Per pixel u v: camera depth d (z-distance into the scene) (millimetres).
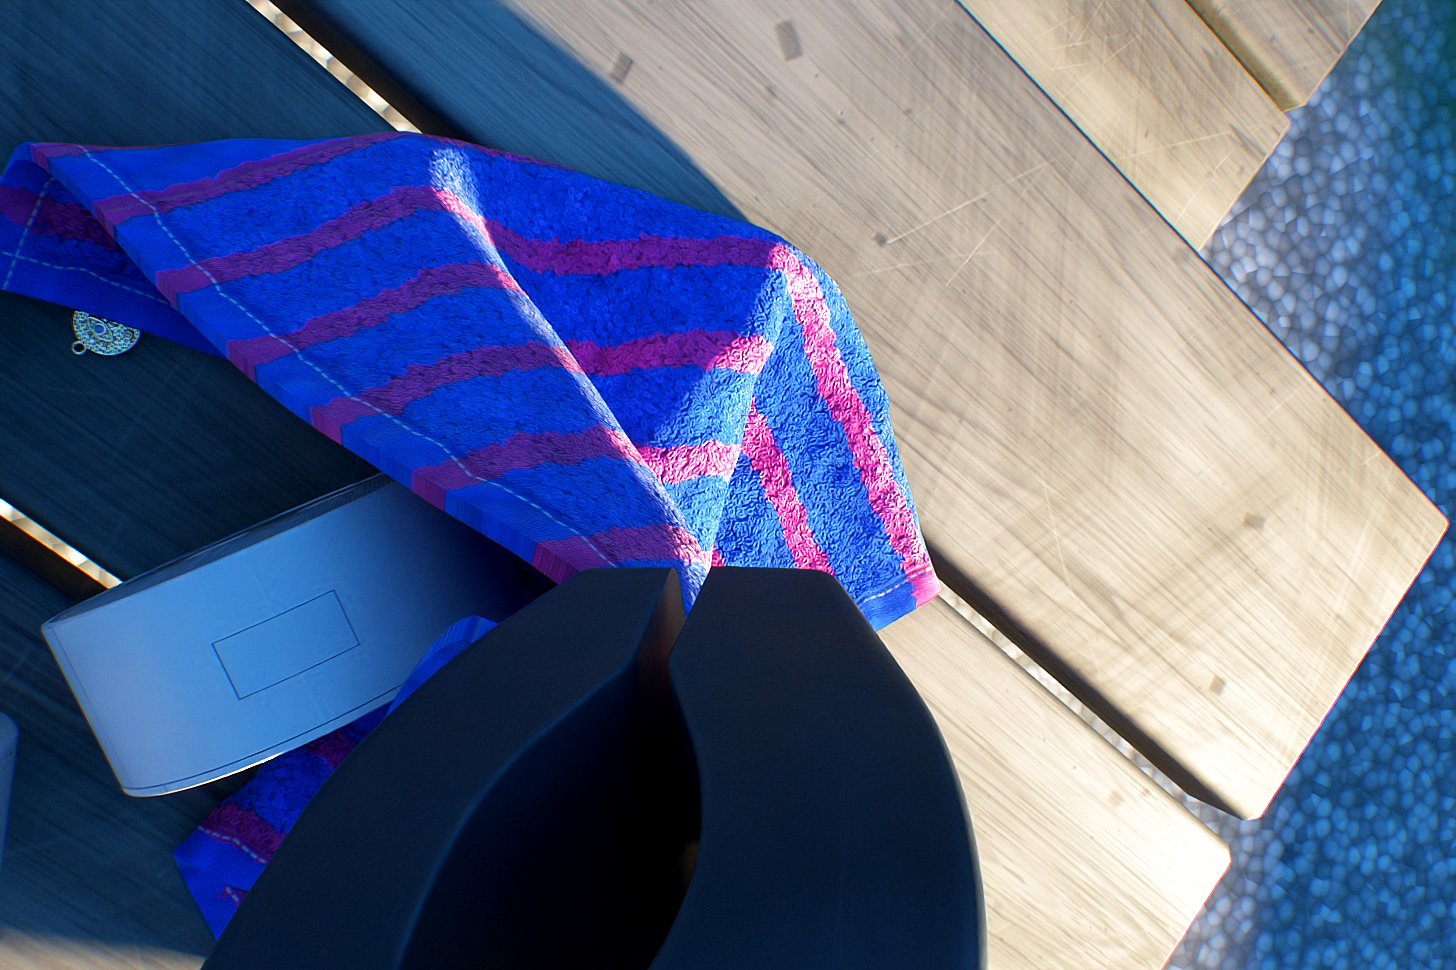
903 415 374
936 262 375
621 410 315
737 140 354
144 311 302
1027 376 387
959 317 378
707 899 98
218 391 314
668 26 346
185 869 311
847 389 357
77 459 305
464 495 197
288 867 105
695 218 333
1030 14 713
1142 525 403
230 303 245
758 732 117
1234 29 762
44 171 286
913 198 372
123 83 304
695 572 208
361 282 259
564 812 126
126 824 313
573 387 250
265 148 290
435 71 327
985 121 378
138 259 252
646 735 139
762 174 356
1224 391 410
